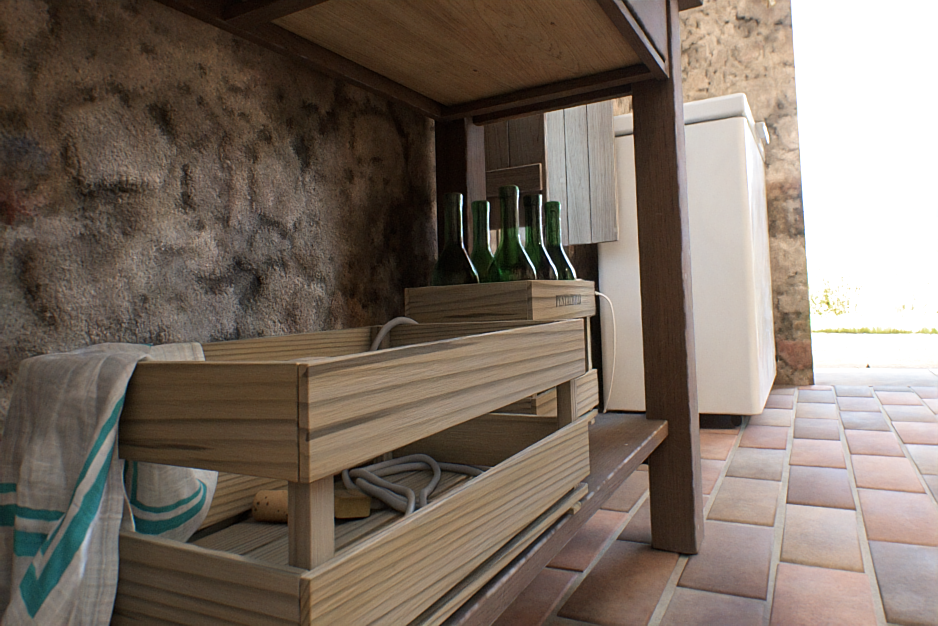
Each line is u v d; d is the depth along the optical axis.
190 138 0.820
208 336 0.832
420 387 0.393
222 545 0.537
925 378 2.581
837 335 4.807
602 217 1.974
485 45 0.921
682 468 1.016
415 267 1.273
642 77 1.037
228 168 0.869
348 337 0.736
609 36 0.912
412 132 1.288
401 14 0.807
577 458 0.627
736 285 1.851
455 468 0.721
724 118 1.905
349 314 1.073
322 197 1.041
